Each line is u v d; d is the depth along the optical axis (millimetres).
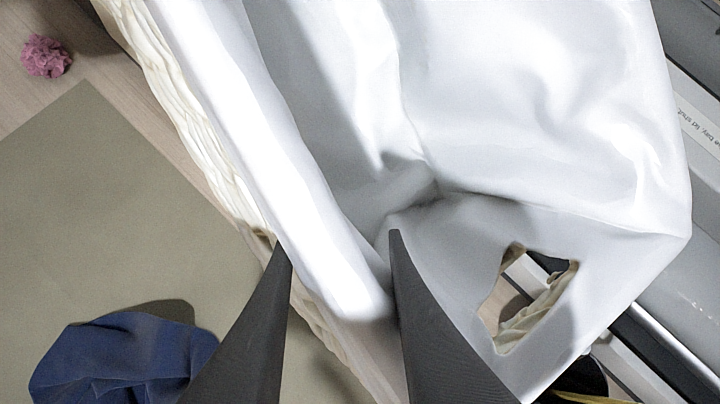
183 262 548
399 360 160
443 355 124
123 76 602
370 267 172
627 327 560
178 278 543
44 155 566
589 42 211
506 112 256
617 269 215
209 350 510
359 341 157
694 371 529
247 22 158
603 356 531
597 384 473
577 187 237
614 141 222
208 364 127
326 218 145
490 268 233
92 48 609
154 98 598
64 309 524
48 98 586
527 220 257
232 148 151
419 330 133
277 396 138
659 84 205
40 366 495
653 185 223
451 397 113
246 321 141
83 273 535
